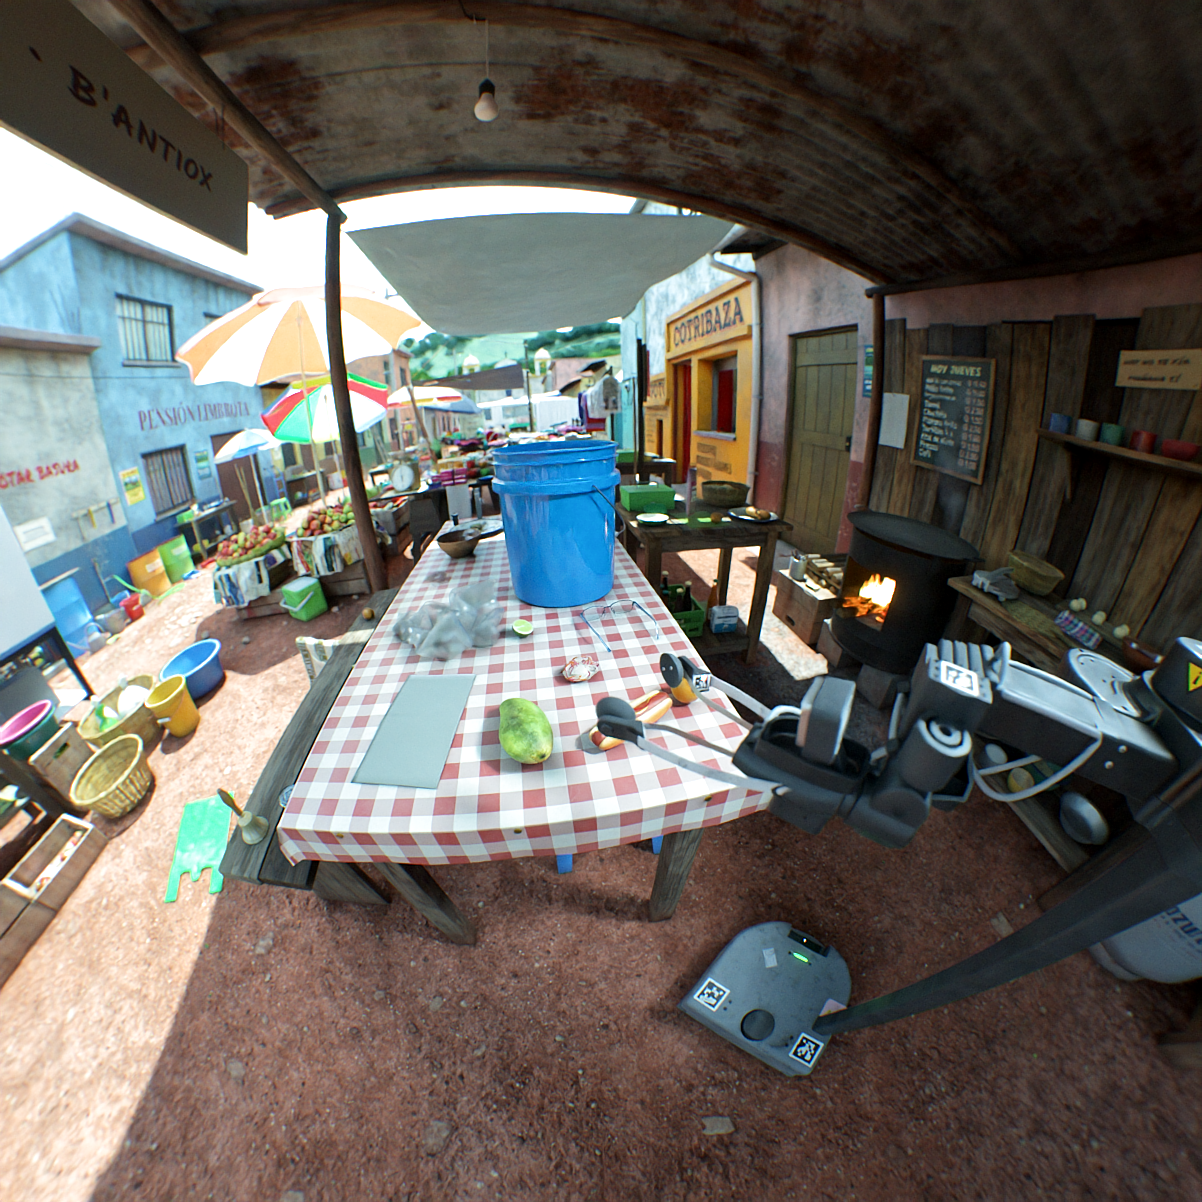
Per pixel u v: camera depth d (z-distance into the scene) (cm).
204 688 164.5
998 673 19.0
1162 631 46.2
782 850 101.1
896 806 20.7
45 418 145.0
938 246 87.2
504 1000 66.4
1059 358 65.0
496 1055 52.8
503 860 104.7
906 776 19.6
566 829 44.7
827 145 59.0
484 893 94.5
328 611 259.7
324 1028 49.4
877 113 39.0
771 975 58.1
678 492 563.2
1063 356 63.0
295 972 60.7
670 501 171.5
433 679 68.3
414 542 313.1
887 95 32.4
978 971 18.9
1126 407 46.8
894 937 66.1
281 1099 30.0
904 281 124.6
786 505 343.2
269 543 236.7
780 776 26.7
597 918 88.1
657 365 611.5
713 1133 33.7
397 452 273.0
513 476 78.1
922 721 19.6
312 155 61.7
